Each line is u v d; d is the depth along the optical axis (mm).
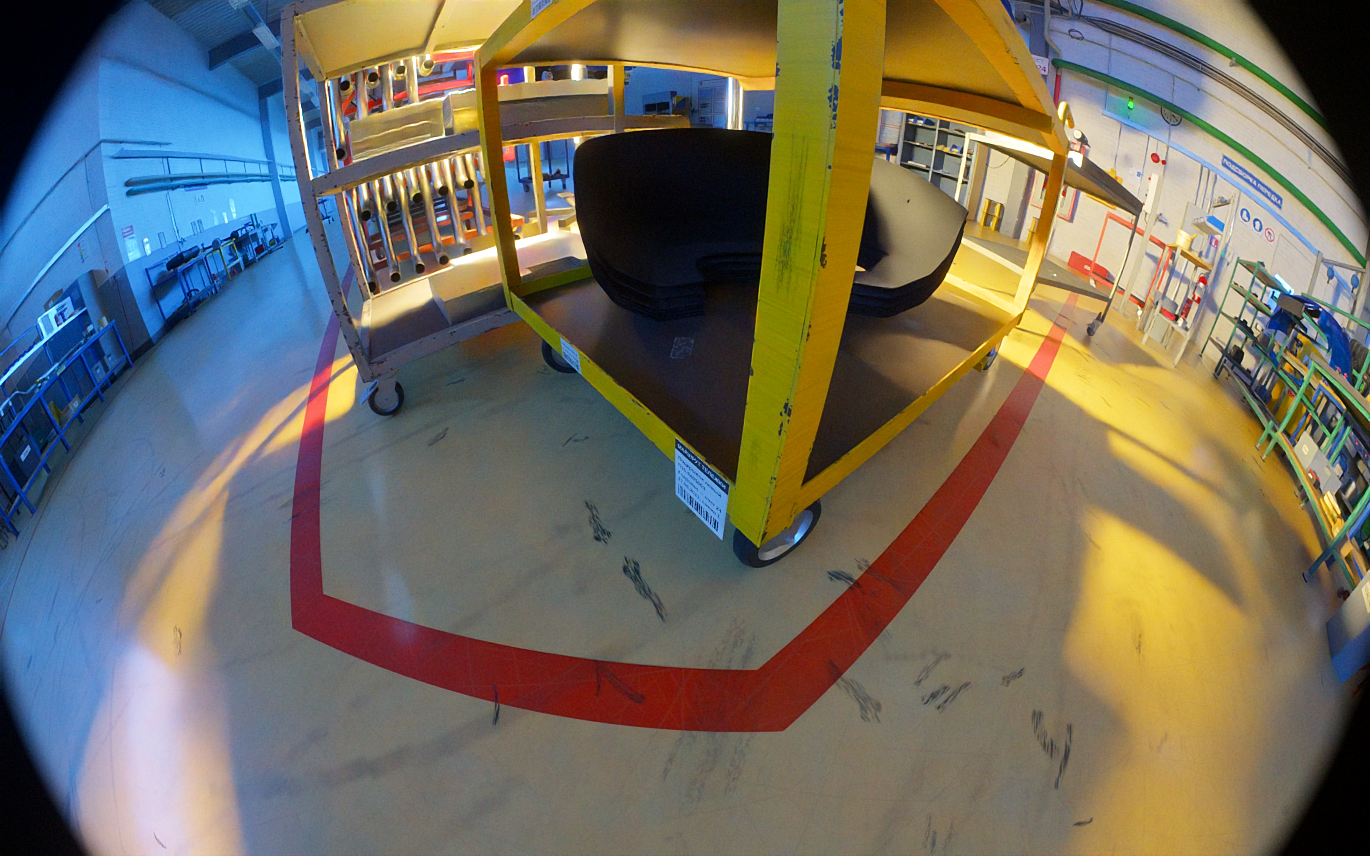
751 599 566
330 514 645
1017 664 442
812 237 210
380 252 2249
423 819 300
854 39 128
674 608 556
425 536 627
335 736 349
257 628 433
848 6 113
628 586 581
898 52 368
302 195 458
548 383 971
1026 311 1630
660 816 346
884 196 837
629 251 782
